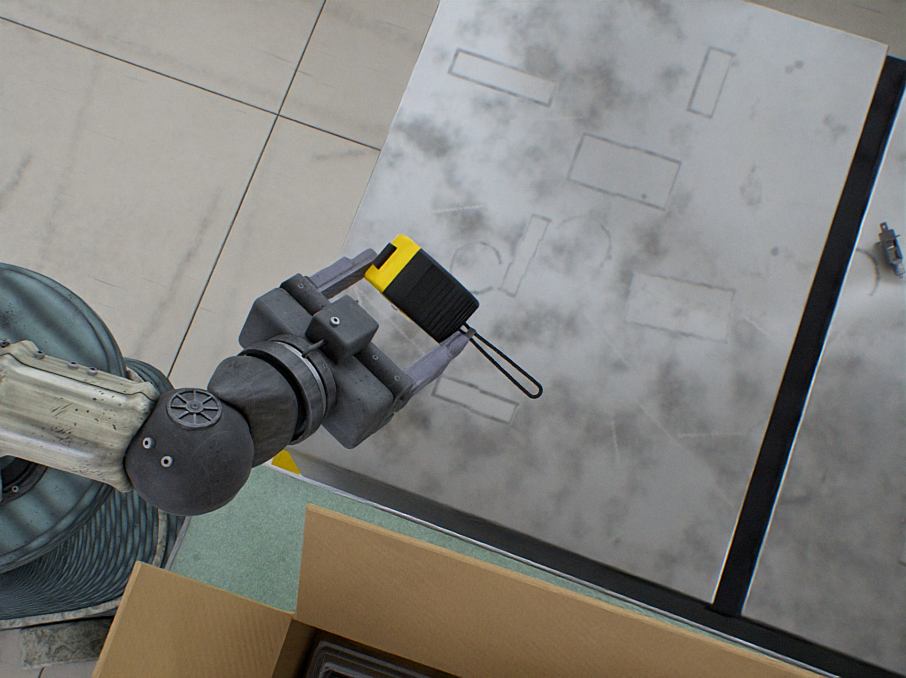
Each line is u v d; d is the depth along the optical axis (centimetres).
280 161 188.1
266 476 94.1
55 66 192.1
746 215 105.7
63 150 188.9
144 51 192.5
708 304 104.0
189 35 193.0
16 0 194.6
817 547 99.3
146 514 150.1
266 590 92.2
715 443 101.3
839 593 98.5
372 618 65.2
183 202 186.8
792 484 100.5
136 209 186.6
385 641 67.2
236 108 190.1
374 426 75.3
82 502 120.4
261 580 92.4
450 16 110.4
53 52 192.6
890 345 103.0
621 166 106.9
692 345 103.2
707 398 102.2
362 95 190.3
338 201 186.5
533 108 108.3
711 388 102.4
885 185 106.2
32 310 124.2
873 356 102.8
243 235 185.5
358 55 191.8
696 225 105.6
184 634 60.4
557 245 105.4
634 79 108.7
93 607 147.7
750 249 105.1
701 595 98.6
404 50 191.9
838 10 192.3
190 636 60.8
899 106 107.9
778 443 103.1
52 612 147.7
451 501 100.5
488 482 100.9
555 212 106.1
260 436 70.4
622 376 102.7
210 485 65.3
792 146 107.1
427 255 79.0
